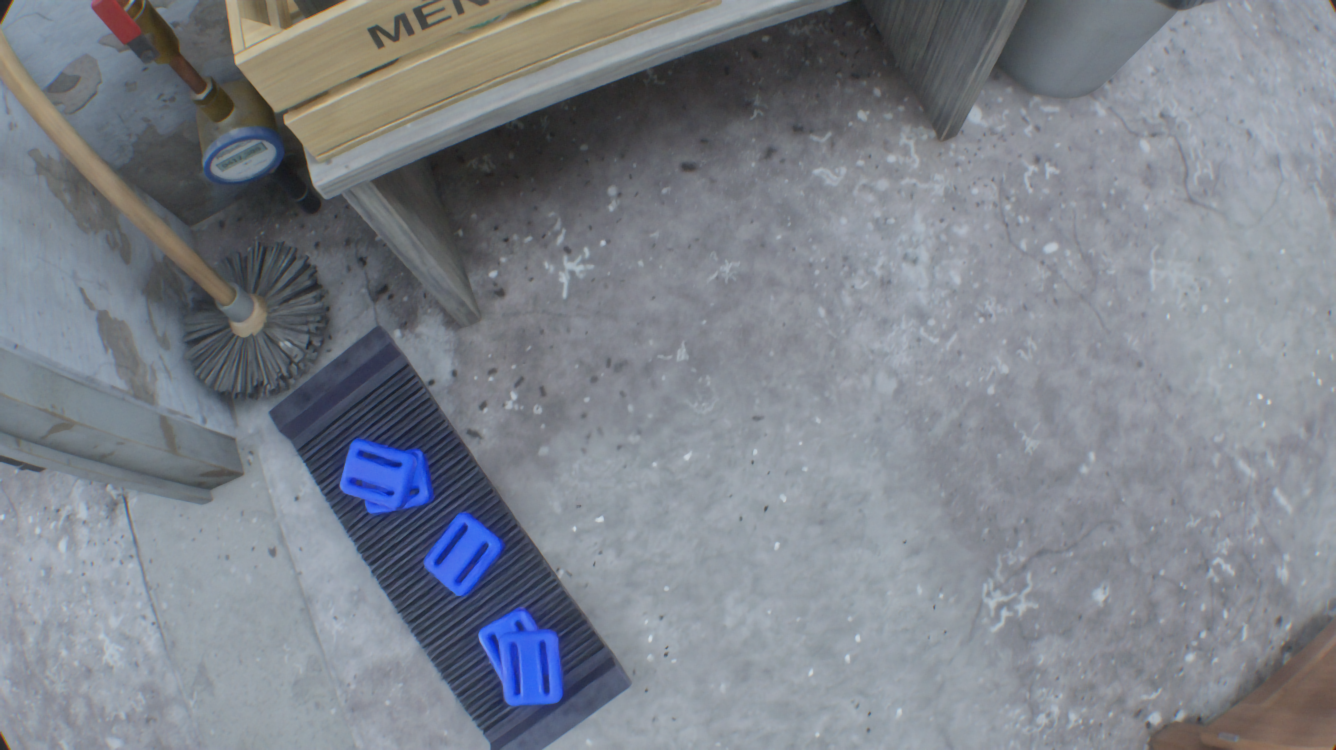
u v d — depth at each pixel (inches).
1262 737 27.87
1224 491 40.54
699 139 44.94
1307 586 39.24
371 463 39.13
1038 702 38.95
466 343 43.14
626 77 45.77
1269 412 41.29
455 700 39.76
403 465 39.08
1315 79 45.49
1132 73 45.36
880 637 39.84
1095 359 42.13
